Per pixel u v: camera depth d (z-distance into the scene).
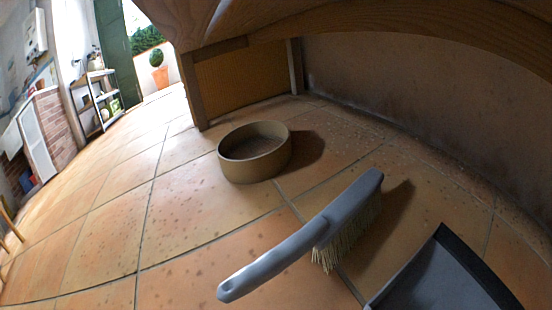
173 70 4.410
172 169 0.548
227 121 0.779
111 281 0.242
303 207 0.328
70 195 0.595
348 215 0.217
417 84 0.374
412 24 0.153
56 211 0.496
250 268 0.174
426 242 0.181
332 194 0.337
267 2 0.212
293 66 0.817
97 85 2.147
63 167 1.205
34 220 0.471
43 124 0.898
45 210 0.536
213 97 0.824
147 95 4.313
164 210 0.392
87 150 1.364
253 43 0.661
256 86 0.892
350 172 0.373
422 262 0.180
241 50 0.797
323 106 0.707
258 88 0.900
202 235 0.318
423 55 0.326
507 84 0.126
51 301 0.158
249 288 0.163
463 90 0.248
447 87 0.290
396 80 0.438
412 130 0.433
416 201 0.265
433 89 0.331
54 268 0.239
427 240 0.184
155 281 0.246
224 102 0.855
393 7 0.166
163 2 0.101
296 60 0.810
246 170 0.397
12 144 0.602
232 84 0.840
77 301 0.187
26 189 0.883
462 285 0.123
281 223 0.310
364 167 0.374
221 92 0.832
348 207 0.224
